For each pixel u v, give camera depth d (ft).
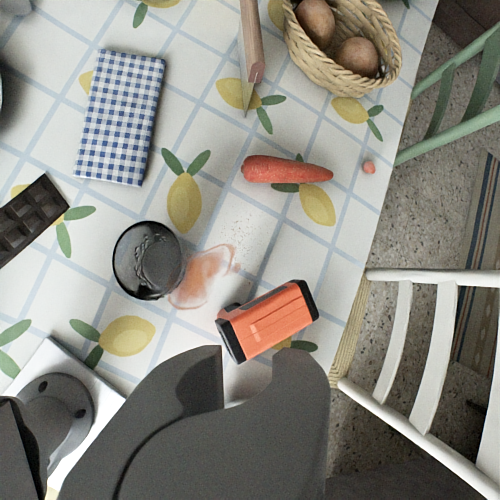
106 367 1.076
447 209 4.776
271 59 1.376
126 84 1.143
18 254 1.024
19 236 1.009
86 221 1.102
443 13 4.940
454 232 4.777
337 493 2.549
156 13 1.244
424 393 1.606
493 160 5.217
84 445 1.002
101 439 0.208
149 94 1.167
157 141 1.201
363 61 1.309
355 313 2.485
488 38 2.088
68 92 1.118
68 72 1.124
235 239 1.254
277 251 1.297
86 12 1.163
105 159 1.100
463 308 4.672
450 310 1.614
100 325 1.084
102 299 1.095
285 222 1.317
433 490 2.596
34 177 1.060
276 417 0.245
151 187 1.181
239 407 0.262
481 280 1.452
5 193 1.028
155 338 1.136
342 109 1.456
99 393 1.034
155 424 0.231
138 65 1.162
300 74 1.410
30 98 1.078
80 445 0.999
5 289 1.003
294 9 1.365
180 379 0.317
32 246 1.039
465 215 4.882
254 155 1.189
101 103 1.111
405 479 2.742
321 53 1.189
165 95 1.225
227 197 1.260
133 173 1.128
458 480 2.757
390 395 4.164
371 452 4.010
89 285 1.086
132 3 1.219
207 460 0.192
